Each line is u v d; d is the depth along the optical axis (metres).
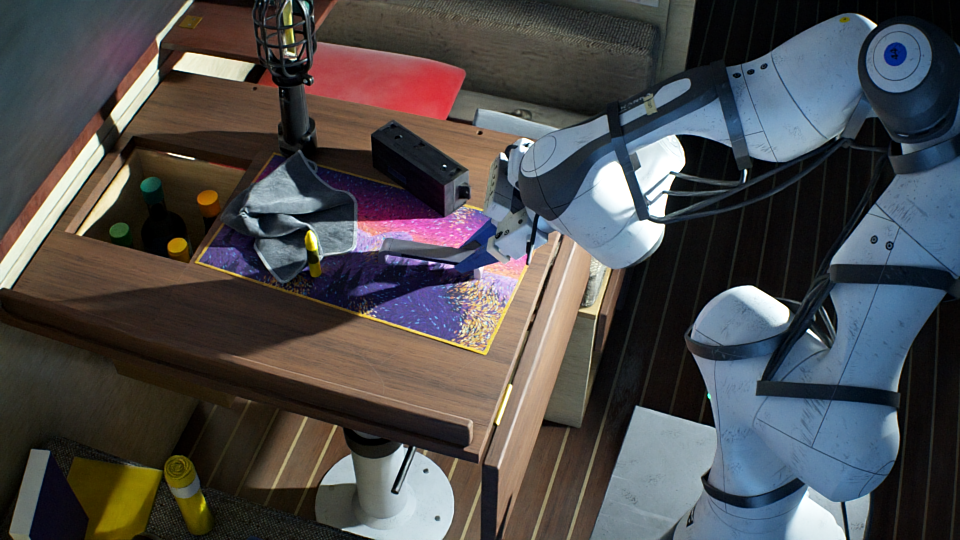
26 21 0.253
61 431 1.677
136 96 1.687
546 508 2.048
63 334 1.400
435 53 2.107
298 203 1.516
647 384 2.233
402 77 1.994
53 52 0.274
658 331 2.320
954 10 3.143
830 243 2.487
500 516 1.426
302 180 1.569
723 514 1.172
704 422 2.171
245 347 1.389
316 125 1.661
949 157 0.938
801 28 3.036
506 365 1.372
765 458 1.113
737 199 2.577
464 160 1.610
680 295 2.385
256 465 2.106
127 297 1.442
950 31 3.066
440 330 1.406
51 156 0.326
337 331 1.406
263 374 1.315
